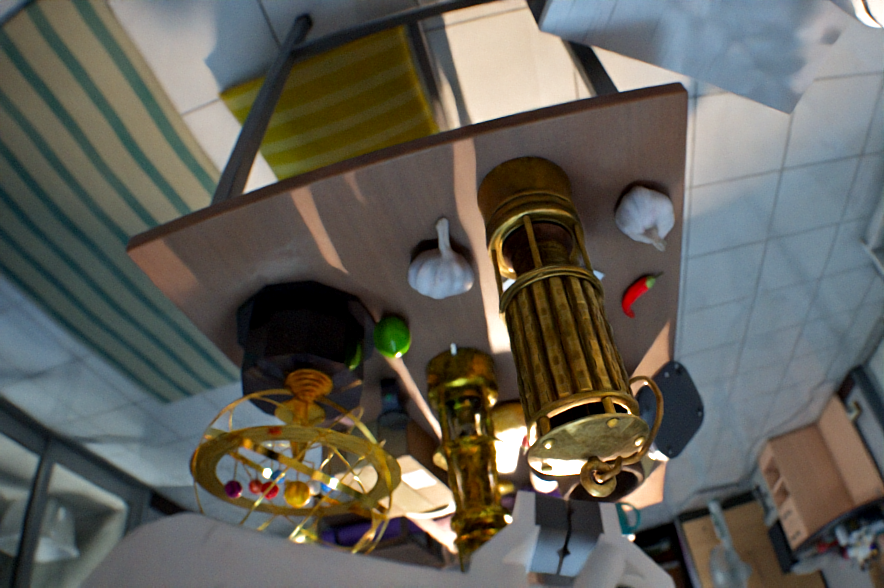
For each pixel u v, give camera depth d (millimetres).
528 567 144
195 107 954
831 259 1949
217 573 85
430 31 995
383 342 542
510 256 434
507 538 132
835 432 3065
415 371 659
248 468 2142
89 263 1135
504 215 423
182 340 1453
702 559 3889
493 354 670
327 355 482
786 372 2612
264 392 477
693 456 3197
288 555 96
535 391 337
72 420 1589
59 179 936
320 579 93
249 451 2036
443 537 1175
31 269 1073
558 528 142
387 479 486
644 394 719
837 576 3473
